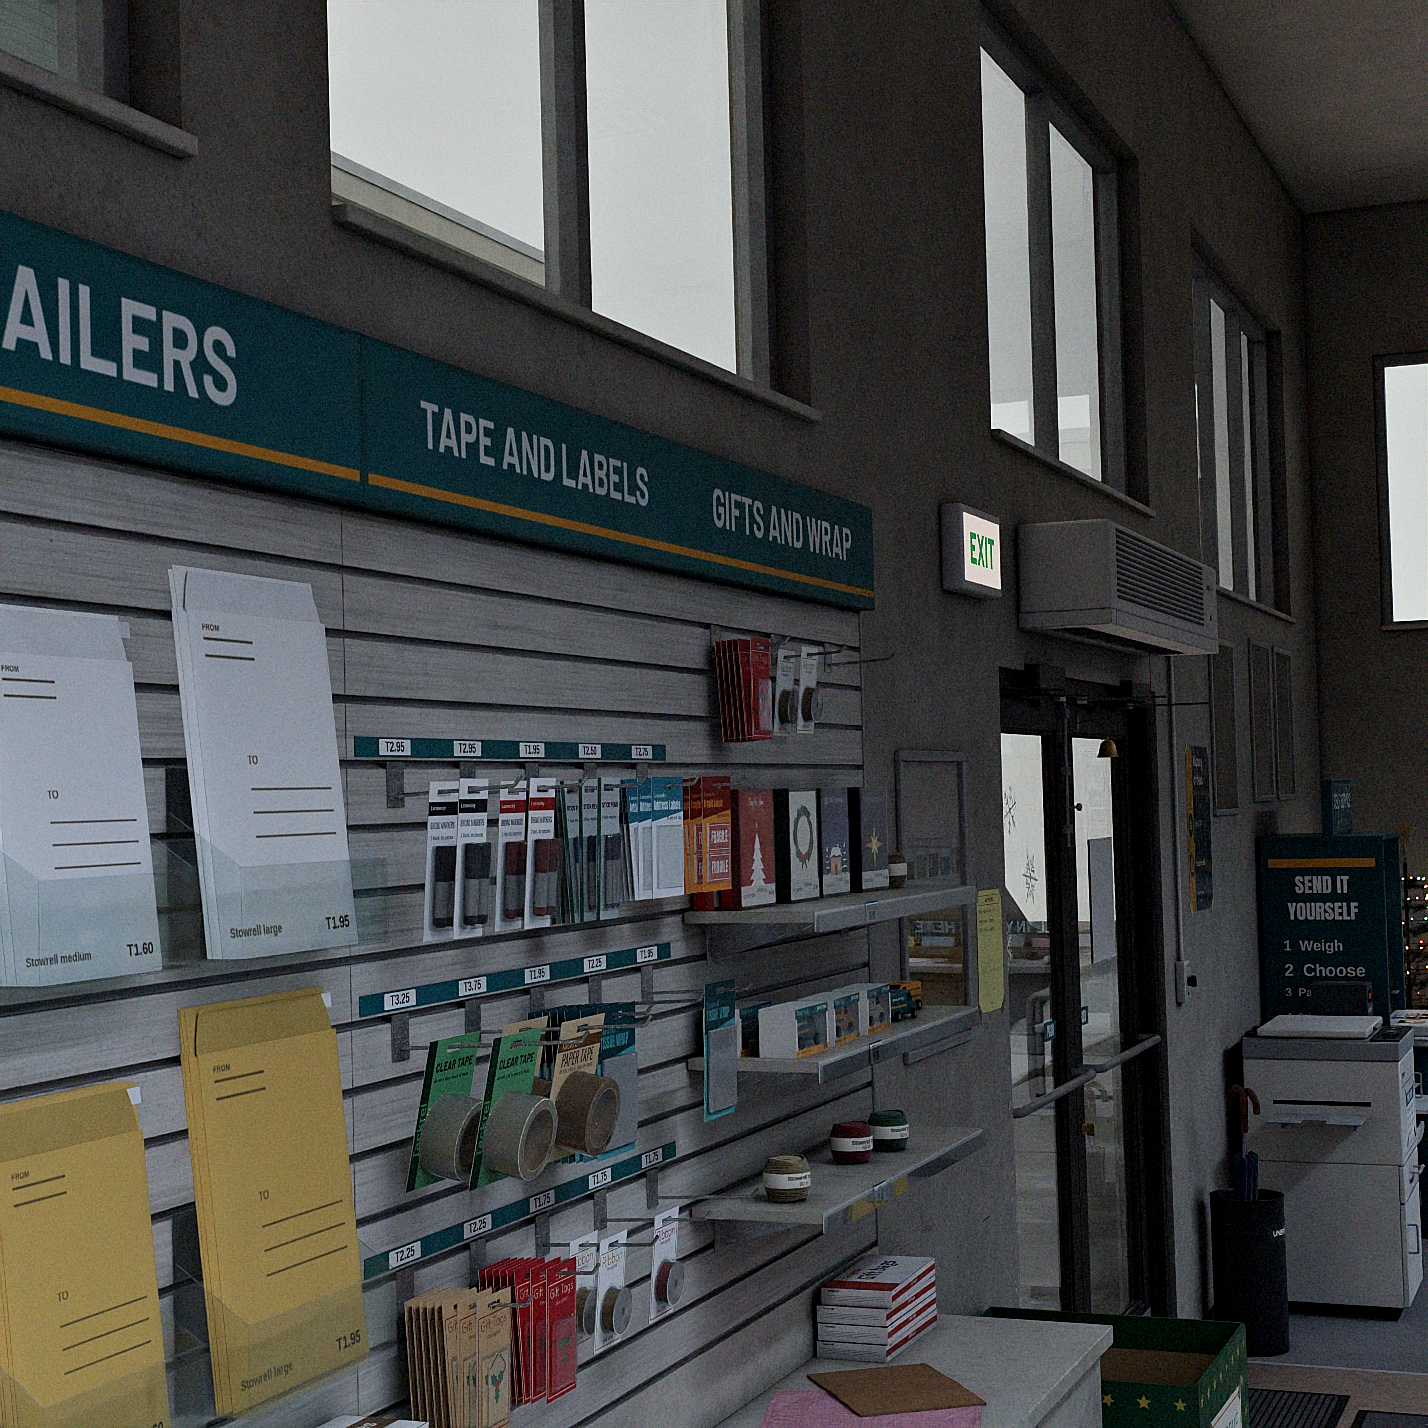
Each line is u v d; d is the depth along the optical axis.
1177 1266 7.226
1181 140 8.055
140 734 2.317
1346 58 8.621
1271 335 10.215
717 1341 3.682
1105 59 6.909
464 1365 2.693
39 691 2.127
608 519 3.318
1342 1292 7.949
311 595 2.605
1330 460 10.887
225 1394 2.324
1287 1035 8.039
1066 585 5.639
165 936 2.343
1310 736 10.595
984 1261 5.185
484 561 3.023
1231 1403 4.736
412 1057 2.798
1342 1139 7.961
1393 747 10.748
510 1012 3.042
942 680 5.055
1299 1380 7.139
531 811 2.890
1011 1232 5.409
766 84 4.341
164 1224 2.325
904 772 4.767
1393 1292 7.886
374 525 2.762
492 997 3.020
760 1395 3.822
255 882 2.409
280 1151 2.453
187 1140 2.366
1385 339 10.807
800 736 4.132
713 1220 3.666
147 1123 2.304
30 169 2.223
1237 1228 7.475
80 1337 2.118
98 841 2.177
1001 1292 5.307
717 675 3.718
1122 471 7.274
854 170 4.610
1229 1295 7.490
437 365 2.860
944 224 5.207
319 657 2.589
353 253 2.779
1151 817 7.231
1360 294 10.855
